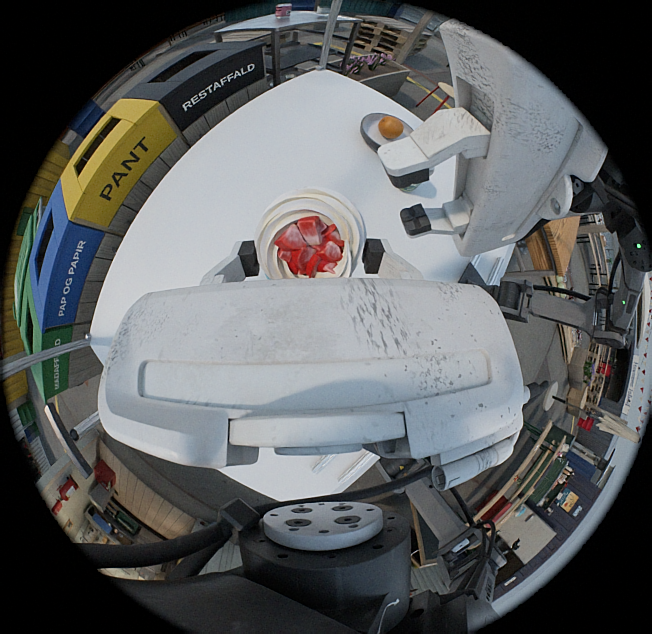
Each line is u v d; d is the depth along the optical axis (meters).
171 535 1.459
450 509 0.215
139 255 0.361
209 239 0.391
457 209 0.112
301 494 0.514
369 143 0.380
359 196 0.422
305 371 0.066
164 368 0.062
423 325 0.075
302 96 0.347
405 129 0.382
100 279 0.414
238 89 0.311
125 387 0.051
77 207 0.156
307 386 0.063
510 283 0.328
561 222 0.427
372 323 0.074
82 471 0.105
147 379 0.058
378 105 0.379
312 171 0.399
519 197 0.063
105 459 1.176
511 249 0.508
